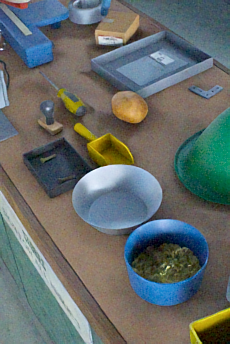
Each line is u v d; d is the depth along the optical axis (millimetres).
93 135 1166
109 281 919
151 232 931
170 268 907
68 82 1365
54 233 1005
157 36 1470
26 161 1124
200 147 1068
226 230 983
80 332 1183
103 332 847
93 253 966
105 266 943
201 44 3307
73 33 1554
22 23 1481
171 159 1132
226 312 759
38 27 1493
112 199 1055
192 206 1032
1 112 1287
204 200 1041
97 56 1449
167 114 1244
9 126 1245
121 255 958
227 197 1038
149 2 3781
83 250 972
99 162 1118
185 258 916
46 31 1575
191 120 1223
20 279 1734
